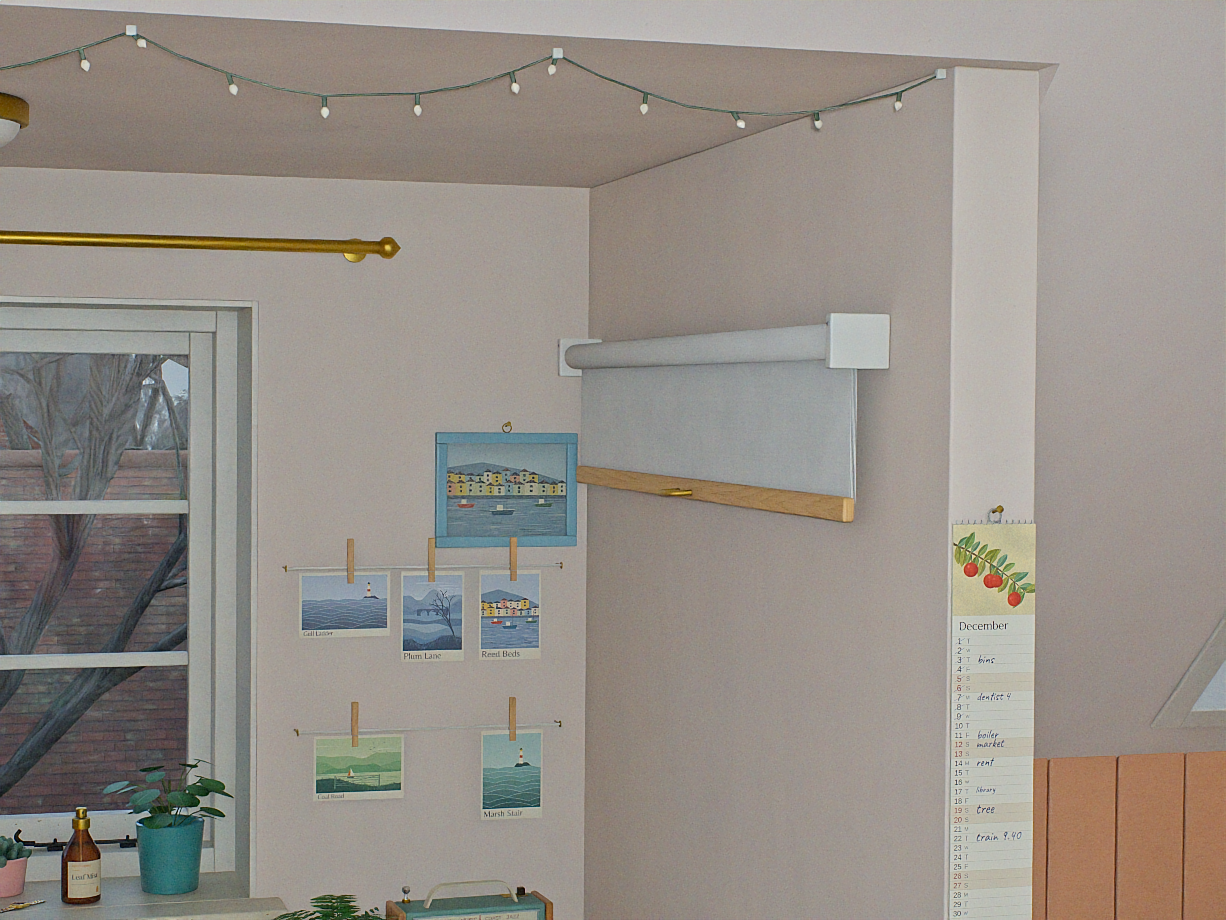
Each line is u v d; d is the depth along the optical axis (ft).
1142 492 9.878
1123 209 8.448
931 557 8.065
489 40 7.414
